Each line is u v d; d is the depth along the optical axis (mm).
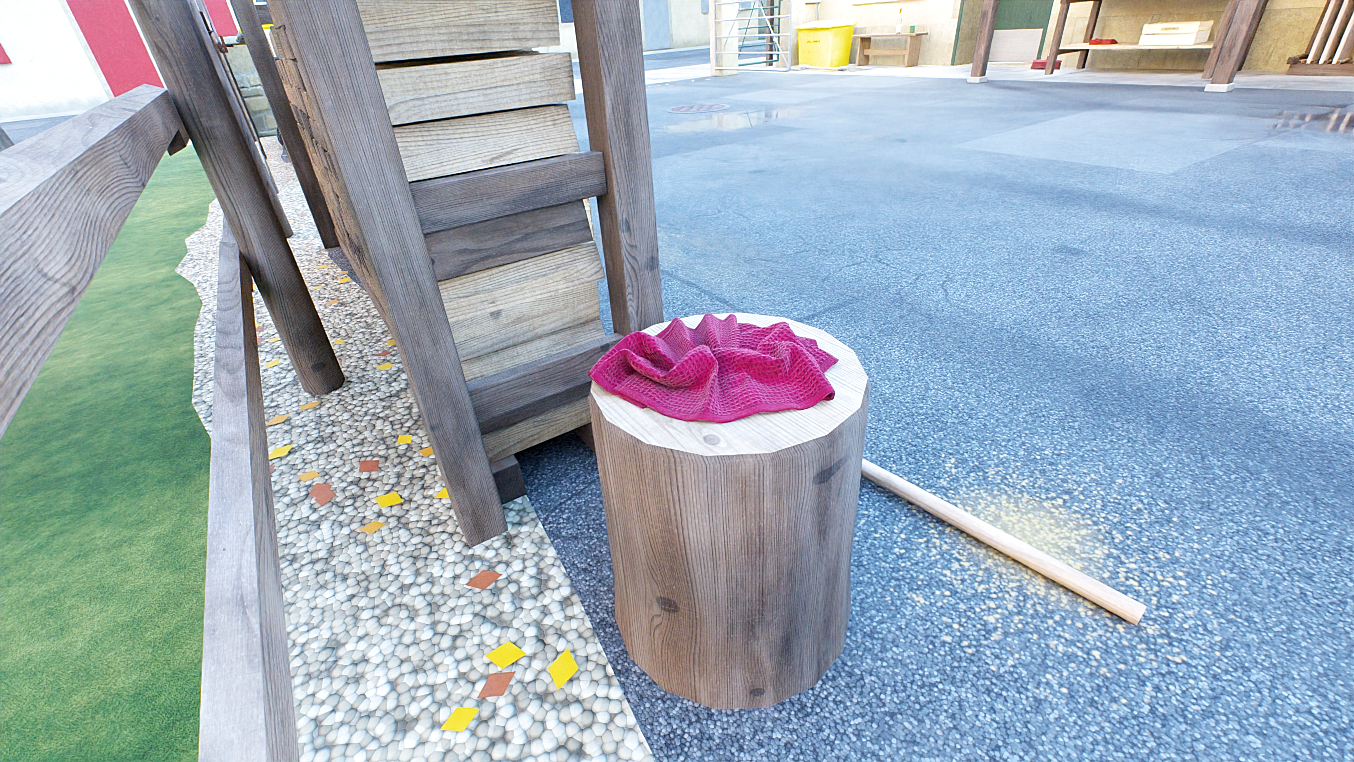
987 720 810
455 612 1017
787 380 728
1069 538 1070
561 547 1132
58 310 379
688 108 6528
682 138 4945
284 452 1450
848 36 9752
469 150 954
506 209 940
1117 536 1066
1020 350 1645
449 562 1115
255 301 2352
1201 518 1089
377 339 1977
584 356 1137
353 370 1798
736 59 9853
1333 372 1456
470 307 1057
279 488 1338
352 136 767
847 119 5219
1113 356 1586
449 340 950
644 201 1043
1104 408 1393
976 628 929
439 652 952
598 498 1243
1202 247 2191
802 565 734
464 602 1034
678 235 2725
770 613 755
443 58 1030
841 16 10098
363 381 1735
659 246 2609
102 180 583
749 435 657
